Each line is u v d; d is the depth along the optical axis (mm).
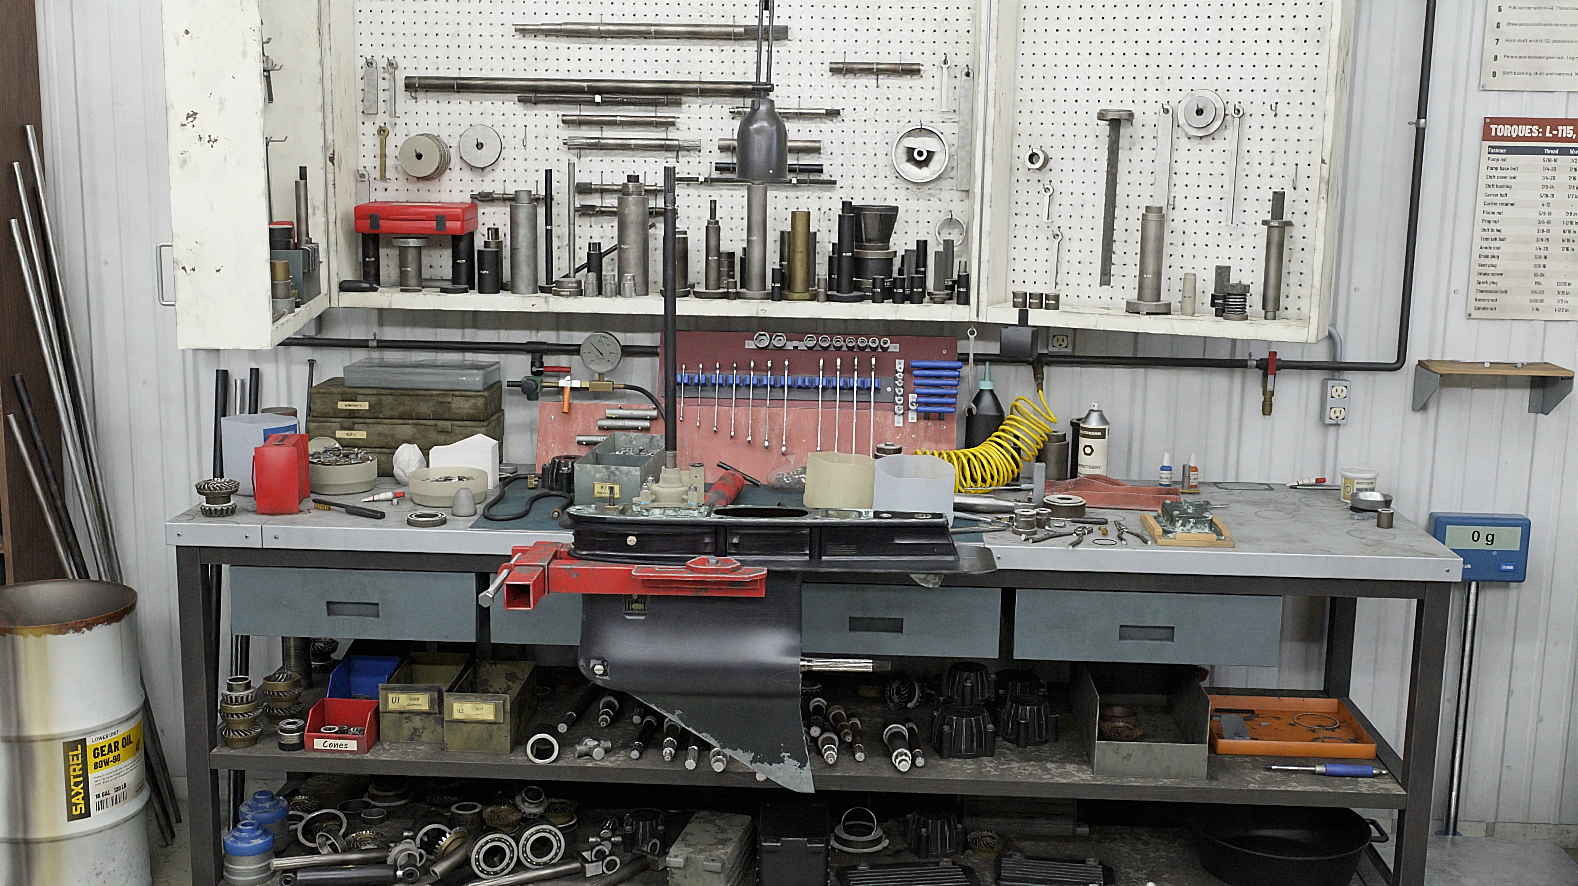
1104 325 3730
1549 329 4015
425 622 3543
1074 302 3894
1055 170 3864
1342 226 3990
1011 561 3433
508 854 3739
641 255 3915
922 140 3944
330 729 3687
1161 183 3750
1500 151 3937
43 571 4137
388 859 3719
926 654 3504
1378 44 3917
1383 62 3923
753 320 4094
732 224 4021
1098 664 3998
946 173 3976
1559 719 4185
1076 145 3835
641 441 3915
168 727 4362
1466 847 4033
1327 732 3846
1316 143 3622
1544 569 4119
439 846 3766
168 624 4311
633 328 4117
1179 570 3420
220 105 3108
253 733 3641
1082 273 3876
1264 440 4093
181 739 4363
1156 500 3785
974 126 3844
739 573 3010
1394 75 3925
